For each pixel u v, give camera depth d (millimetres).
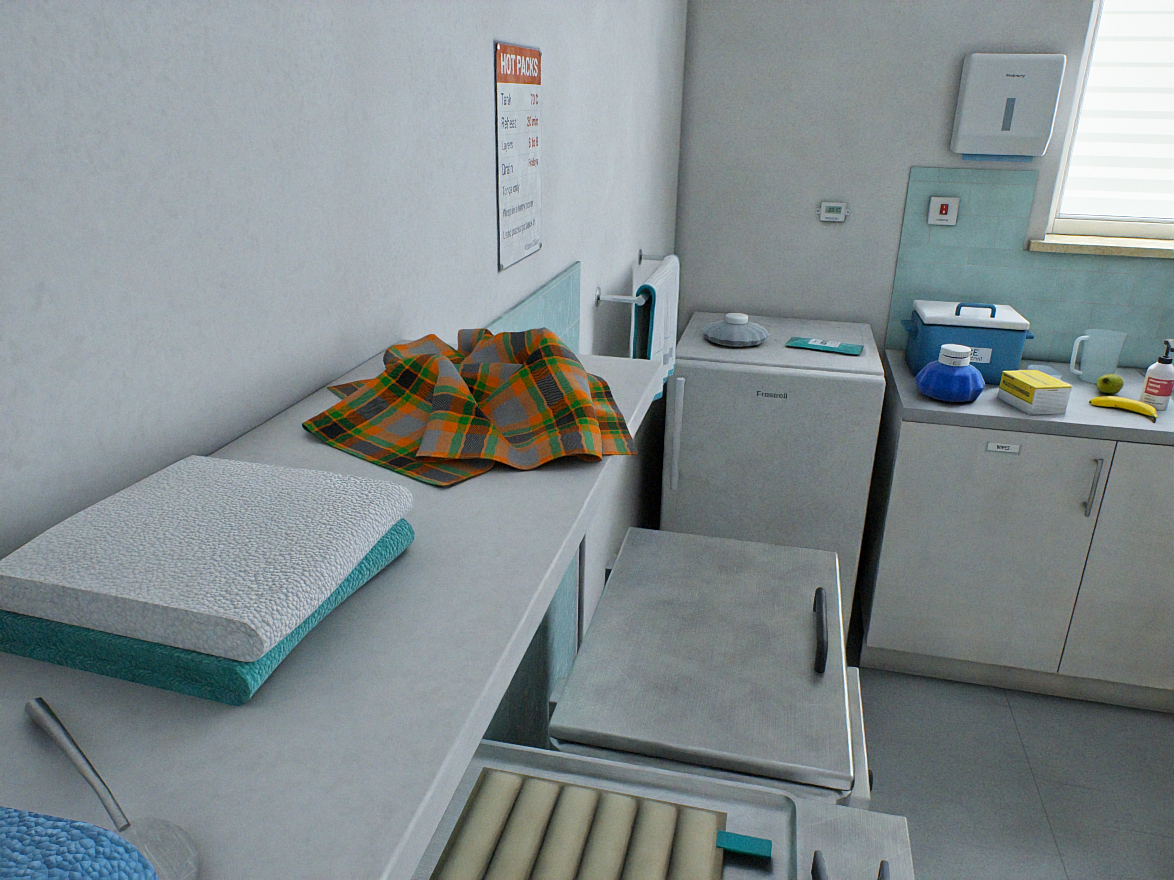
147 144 531
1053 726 2538
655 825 973
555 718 1209
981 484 2430
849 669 1481
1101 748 2455
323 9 707
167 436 575
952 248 2815
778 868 952
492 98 1111
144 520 431
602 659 1338
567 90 1458
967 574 2532
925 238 2823
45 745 343
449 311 1040
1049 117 2520
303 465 603
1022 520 2439
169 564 393
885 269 2891
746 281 3010
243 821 309
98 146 494
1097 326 2797
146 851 293
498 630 422
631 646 1371
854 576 2574
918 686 2700
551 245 1457
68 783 325
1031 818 2210
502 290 1227
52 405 481
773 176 2870
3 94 432
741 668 1323
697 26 2765
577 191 1594
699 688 1277
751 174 2884
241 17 607
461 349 853
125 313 527
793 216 2900
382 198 842
